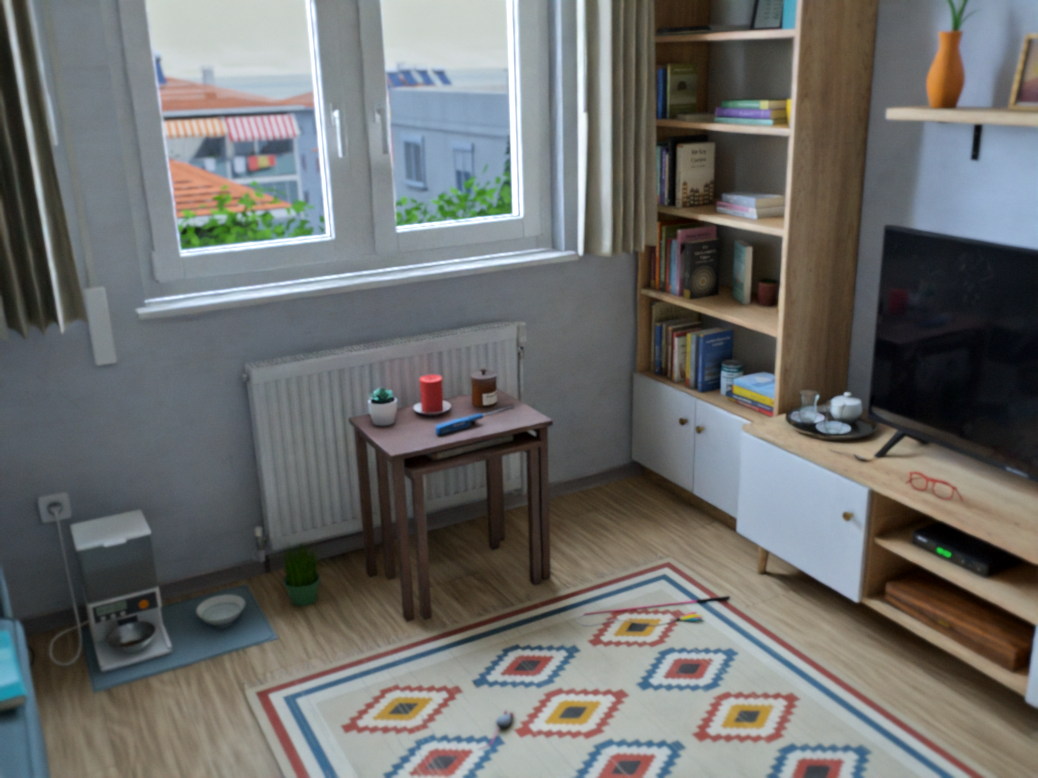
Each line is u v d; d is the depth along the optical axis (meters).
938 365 2.605
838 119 2.885
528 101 3.315
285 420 3.023
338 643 2.829
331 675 2.674
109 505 2.936
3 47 2.436
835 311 3.090
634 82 3.169
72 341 2.765
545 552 3.109
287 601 3.057
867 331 3.098
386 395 2.939
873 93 2.917
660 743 2.375
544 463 3.014
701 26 3.133
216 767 2.344
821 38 2.774
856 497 2.628
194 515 3.072
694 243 3.385
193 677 2.691
